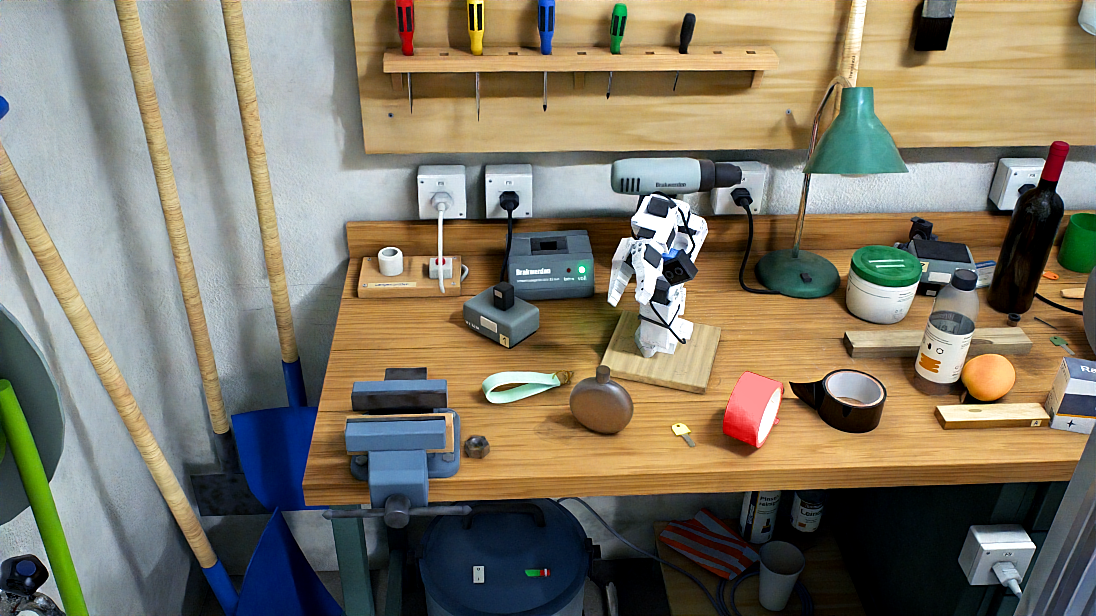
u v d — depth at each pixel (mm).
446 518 1942
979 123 1722
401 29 1522
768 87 1660
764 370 1547
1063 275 1804
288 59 1627
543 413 1450
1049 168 1558
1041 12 1616
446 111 1649
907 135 1727
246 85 1561
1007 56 1655
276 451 1990
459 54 1559
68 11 1556
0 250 1359
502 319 1566
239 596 1815
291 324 1835
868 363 1567
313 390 2016
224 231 1793
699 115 1681
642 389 1502
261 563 1921
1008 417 1433
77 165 1619
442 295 1708
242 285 1862
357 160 1737
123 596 1779
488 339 1606
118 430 1774
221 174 1734
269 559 1954
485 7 1554
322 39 1611
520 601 1807
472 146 1688
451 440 1271
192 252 1817
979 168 1823
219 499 2051
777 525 2240
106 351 1475
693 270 1379
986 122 1722
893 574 1988
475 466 1353
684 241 1510
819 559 2157
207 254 1820
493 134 1677
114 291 1766
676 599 2059
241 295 1874
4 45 1382
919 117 1709
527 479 1338
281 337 1841
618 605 2199
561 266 1676
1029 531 1517
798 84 1660
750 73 1644
